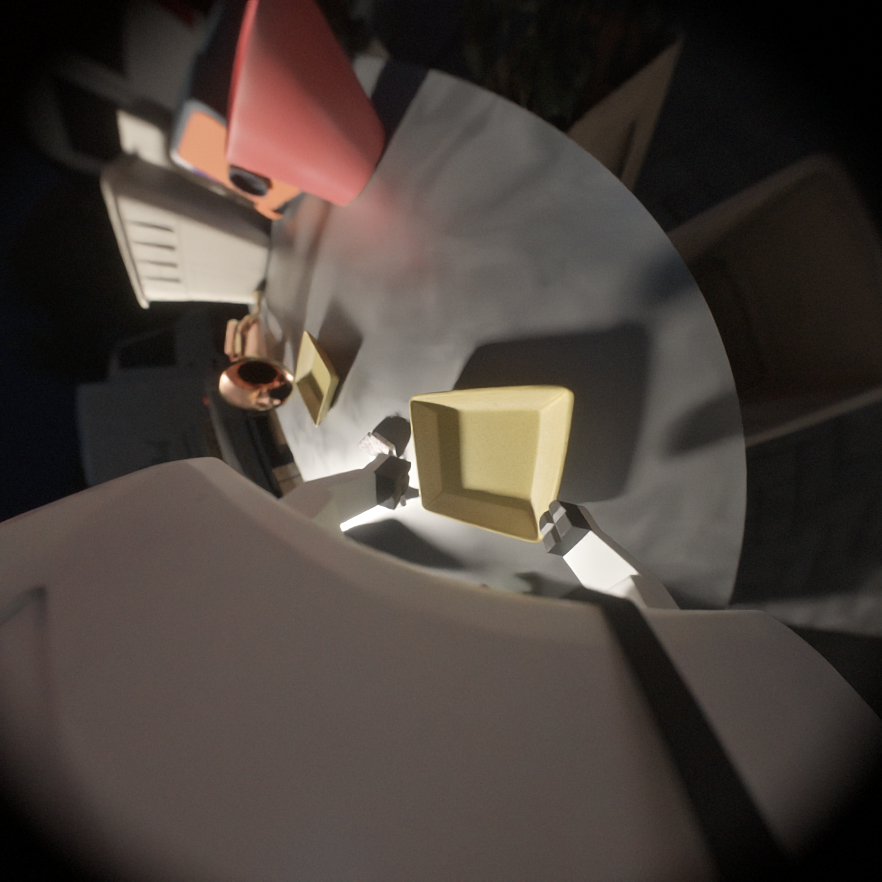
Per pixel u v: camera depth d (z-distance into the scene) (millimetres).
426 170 54
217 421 869
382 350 122
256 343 207
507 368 81
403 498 155
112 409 873
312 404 196
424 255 79
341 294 127
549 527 61
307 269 145
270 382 234
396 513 182
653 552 59
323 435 229
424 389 113
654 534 58
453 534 143
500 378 85
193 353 1836
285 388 243
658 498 55
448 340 93
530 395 67
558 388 57
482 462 101
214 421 831
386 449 137
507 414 85
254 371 223
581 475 75
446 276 79
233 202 130
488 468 100
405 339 108
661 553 56
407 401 125
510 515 96
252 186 79
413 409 101
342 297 128
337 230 104
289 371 213
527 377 77
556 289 56
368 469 60
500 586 132
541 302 61
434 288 85
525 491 91
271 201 105
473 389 76
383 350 122
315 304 154
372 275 103
